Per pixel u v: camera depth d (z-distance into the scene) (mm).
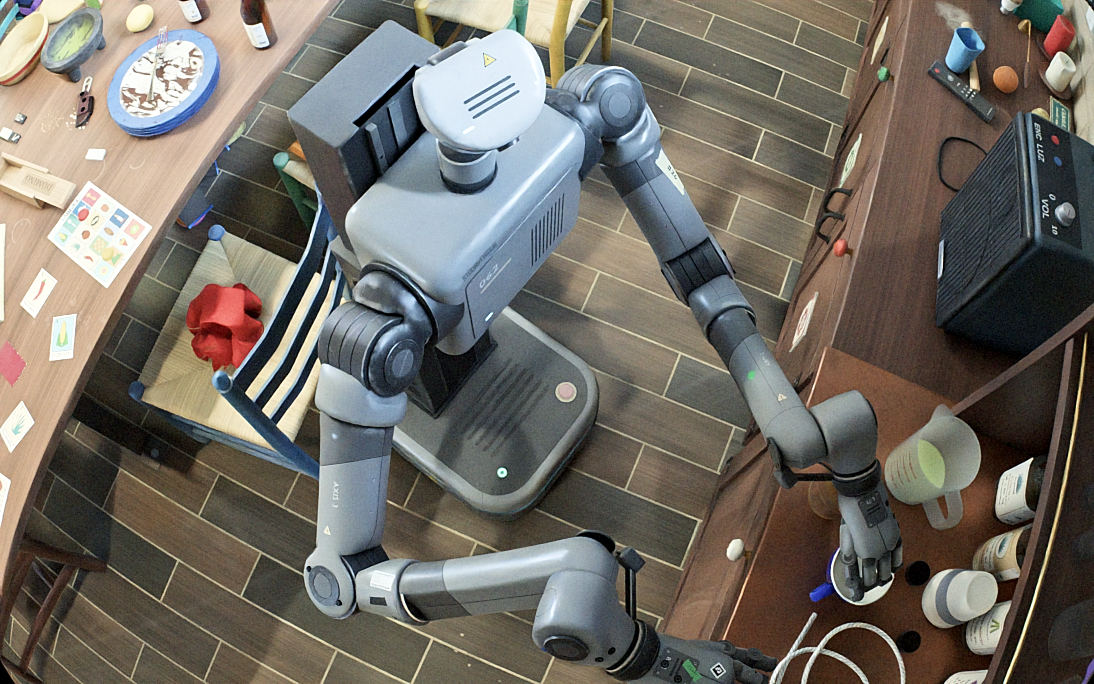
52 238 1462
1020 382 1010
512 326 1966
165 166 1526
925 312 1342
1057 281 1050
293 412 1672
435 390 1780
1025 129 1068
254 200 2359
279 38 1646
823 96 2554
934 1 1629
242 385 1259
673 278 1176
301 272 1302
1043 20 1600
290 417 1667
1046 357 926
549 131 980
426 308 935
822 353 1251
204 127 1560
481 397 1901
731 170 2434
